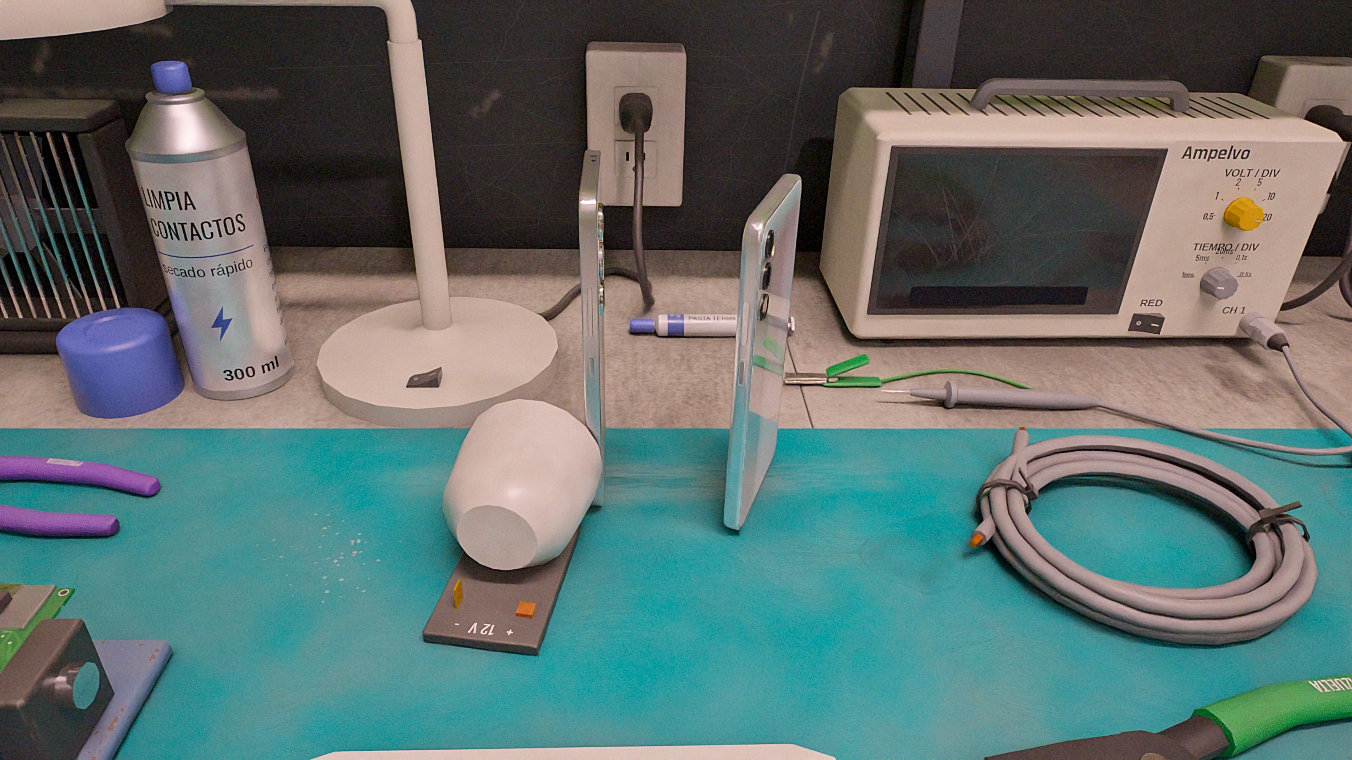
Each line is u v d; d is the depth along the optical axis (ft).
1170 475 1.574
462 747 1.127
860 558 1.446
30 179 1.780
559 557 1.400
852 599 1.367
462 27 2.265
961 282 1.977
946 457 1.697
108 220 1.825
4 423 1.717
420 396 1.743
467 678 1.219
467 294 2.254
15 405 1.771
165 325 1.777
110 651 1.200
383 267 2.380
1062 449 1.614
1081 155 1.847
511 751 1.047
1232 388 1.956
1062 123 1.895
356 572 1.388
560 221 2.532
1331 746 1.163
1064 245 1.947
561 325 2.124
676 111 2.262
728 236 2.575
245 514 1.498
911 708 1.197
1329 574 1.444
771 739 1.149
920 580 1.407
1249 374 2.012
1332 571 1.450
